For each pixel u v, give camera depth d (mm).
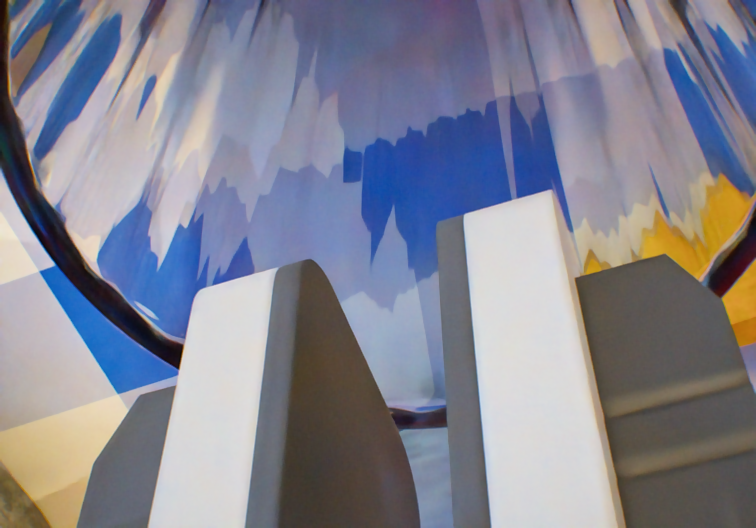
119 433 71
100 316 231
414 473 228
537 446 54
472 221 69
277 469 58
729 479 54
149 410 72
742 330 205
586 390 55
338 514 65
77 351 235
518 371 58
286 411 61
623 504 55
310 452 63
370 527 70
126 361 236
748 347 230
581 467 52
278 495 57
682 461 56
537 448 54
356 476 71
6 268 226
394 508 77
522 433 55
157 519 58
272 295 70
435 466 227
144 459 69
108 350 235
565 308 60
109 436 246
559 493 51
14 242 223
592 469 52
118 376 238
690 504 54
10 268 226
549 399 56
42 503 257
